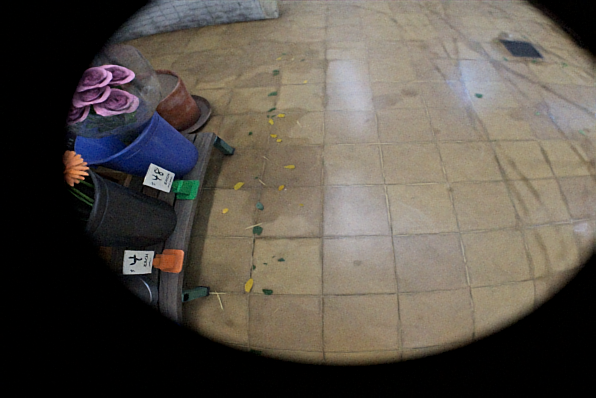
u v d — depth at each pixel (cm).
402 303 58.6
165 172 52.9
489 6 146.4
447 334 53.2
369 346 52.5
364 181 78.3
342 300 59.6
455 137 86.8
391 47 117.2
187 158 62.4
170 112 78.5
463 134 87.4
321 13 139.4
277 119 93.4
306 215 72.7
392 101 97.0
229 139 88.8
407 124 90.5
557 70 108.0
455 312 56.5
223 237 69.3
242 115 95.0
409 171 79.8
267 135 89.3
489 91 99.3
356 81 103.9
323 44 120.0
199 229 70.7
